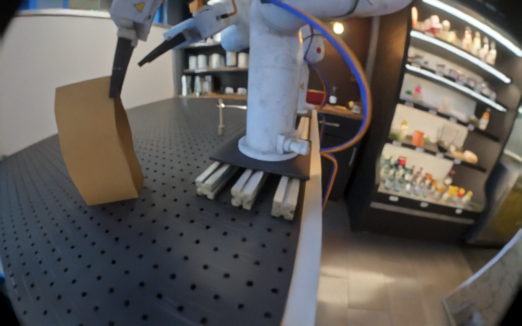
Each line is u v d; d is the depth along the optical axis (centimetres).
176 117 69.5
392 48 81.9
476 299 36.0
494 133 65.1
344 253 109.0
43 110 43.5
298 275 15.6
